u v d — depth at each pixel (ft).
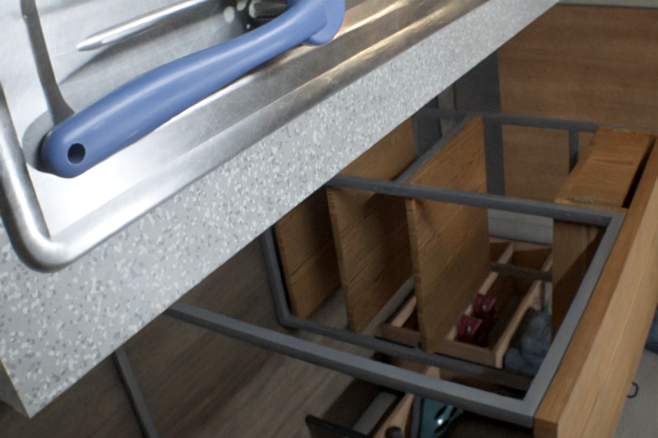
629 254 3.715
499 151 9.093
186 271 1.144
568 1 7.566
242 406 6.205
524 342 7.604
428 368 7.523
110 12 0.949
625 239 3.849
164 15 1.025
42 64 0.849
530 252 9.371
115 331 1.027
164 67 0.960
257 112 1.228
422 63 1.759
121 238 1.015
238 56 1.029
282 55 1.273
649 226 4.371
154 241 1.074
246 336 3.677
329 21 1.200
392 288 6.534
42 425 4.338
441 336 5.850
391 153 6.150
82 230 0.937
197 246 1.159
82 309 0.968
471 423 7.832
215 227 1.190
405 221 6.566
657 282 5.452
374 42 1.531
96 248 0.977
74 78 0.916
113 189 0.980
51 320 0.922
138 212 1.020
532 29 8.039
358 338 5.989
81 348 0.974
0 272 0.843
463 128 5.741
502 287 9.339
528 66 8.298
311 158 1.403
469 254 6.127
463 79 8.900
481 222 6.273
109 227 0.977
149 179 1.035
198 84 0.992
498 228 9.667
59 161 0.850
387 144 6.067
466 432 7.718
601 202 4.278
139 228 1.043
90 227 0.947
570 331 3.224
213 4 1.123
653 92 7.515
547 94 8.325
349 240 5.746
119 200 0.990
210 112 1.128
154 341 5.169
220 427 5.973
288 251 6.116
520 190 9.185
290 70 1.291
